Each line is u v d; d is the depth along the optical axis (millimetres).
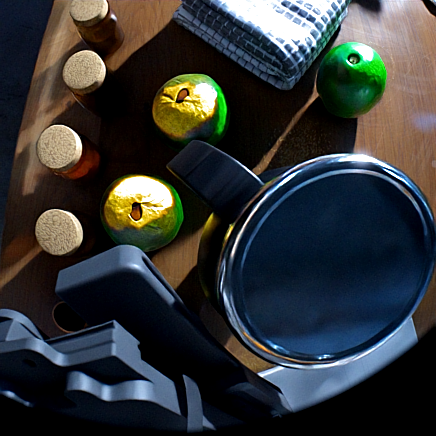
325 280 51
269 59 335
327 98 310
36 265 309
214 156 98
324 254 54
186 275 287
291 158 330
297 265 54
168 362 57
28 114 409
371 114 333
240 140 350
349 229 55
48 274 302
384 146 311
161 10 454
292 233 58
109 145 372
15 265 310
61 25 473
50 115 403
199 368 58
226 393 52
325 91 310
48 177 363
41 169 369
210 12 362
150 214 260
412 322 190
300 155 329
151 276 59
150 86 401
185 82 315
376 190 58
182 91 310
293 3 343
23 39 1740
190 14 405
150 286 57
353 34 386
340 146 324
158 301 57
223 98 317
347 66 292
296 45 318
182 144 305
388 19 387
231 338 242
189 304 269
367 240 53
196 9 380
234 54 393
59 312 258
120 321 56
